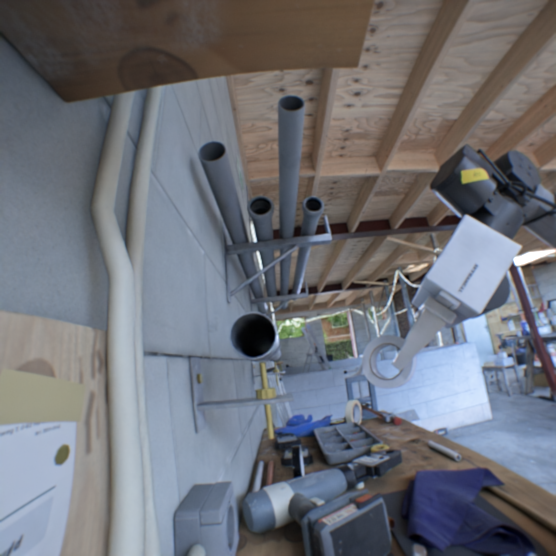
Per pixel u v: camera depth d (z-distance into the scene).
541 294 7.370
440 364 3.125
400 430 0.871
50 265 0.132
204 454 0.344
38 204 0.126
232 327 0.288
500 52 1.490
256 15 0.118
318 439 0.824
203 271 0.505
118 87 0.143
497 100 1.602
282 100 0.375
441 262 0.244
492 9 1.290
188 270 0.410
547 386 3.789
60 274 0.139
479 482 0.435
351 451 0.681
